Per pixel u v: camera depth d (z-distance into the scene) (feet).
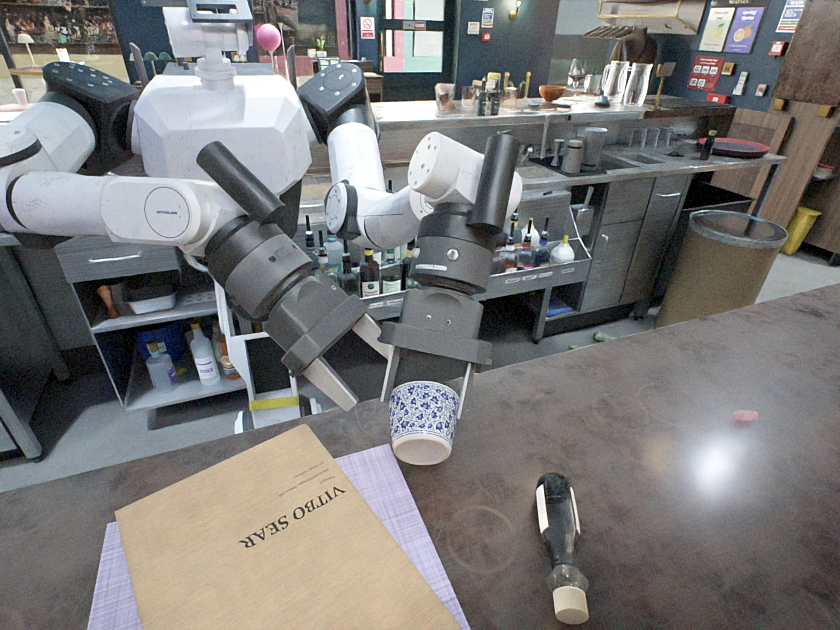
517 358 7.826
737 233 7.172
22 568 1.387
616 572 1.422
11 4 13.628
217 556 1.415
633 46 13.704
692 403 2.081
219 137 2.447
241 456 1.746
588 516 1.583
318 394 6.943
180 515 1.528
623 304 8.802
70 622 1.267
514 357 7.847
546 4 19.045
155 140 2.398
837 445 1.888
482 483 1.687
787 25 10.879
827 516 1.607
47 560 1.409
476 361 1.560
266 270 1.507
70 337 6.807
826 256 11.809
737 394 2.141
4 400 5.213
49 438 6.091
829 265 11.346
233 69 2.502
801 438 1.916
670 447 1.857
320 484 1.645
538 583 1.388
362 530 1.499
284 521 1.519
